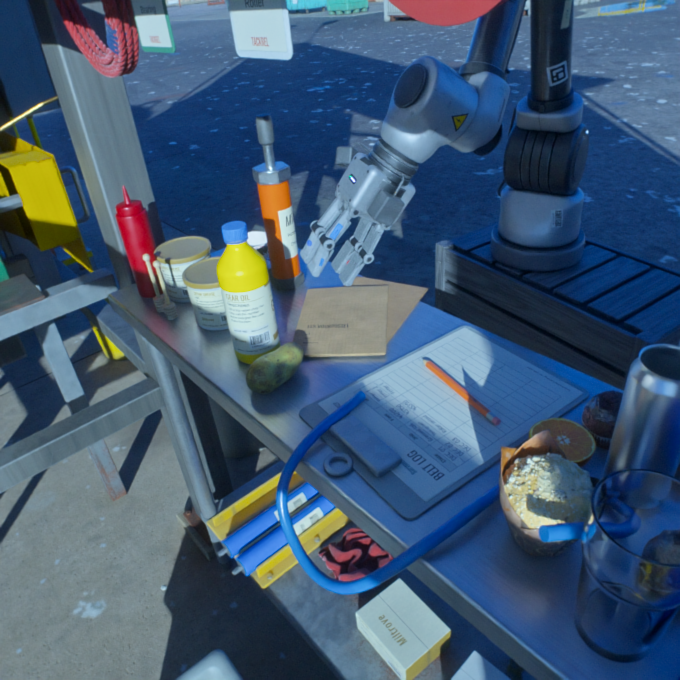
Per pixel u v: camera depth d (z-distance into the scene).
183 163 5.167
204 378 0.836
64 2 0.648
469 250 1.169
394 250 3.205
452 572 0.532
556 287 1.021
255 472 1.860
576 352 0.972
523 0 0.698
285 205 0.961
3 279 1.243
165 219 3.959
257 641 1.376
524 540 0.521
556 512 0.490
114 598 1.506
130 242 1.000
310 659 1.327
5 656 1.385
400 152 0.681
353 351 0.844
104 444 1.699
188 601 1.483
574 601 0.496
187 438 1.275
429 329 0.890
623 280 1.005
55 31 0.911
